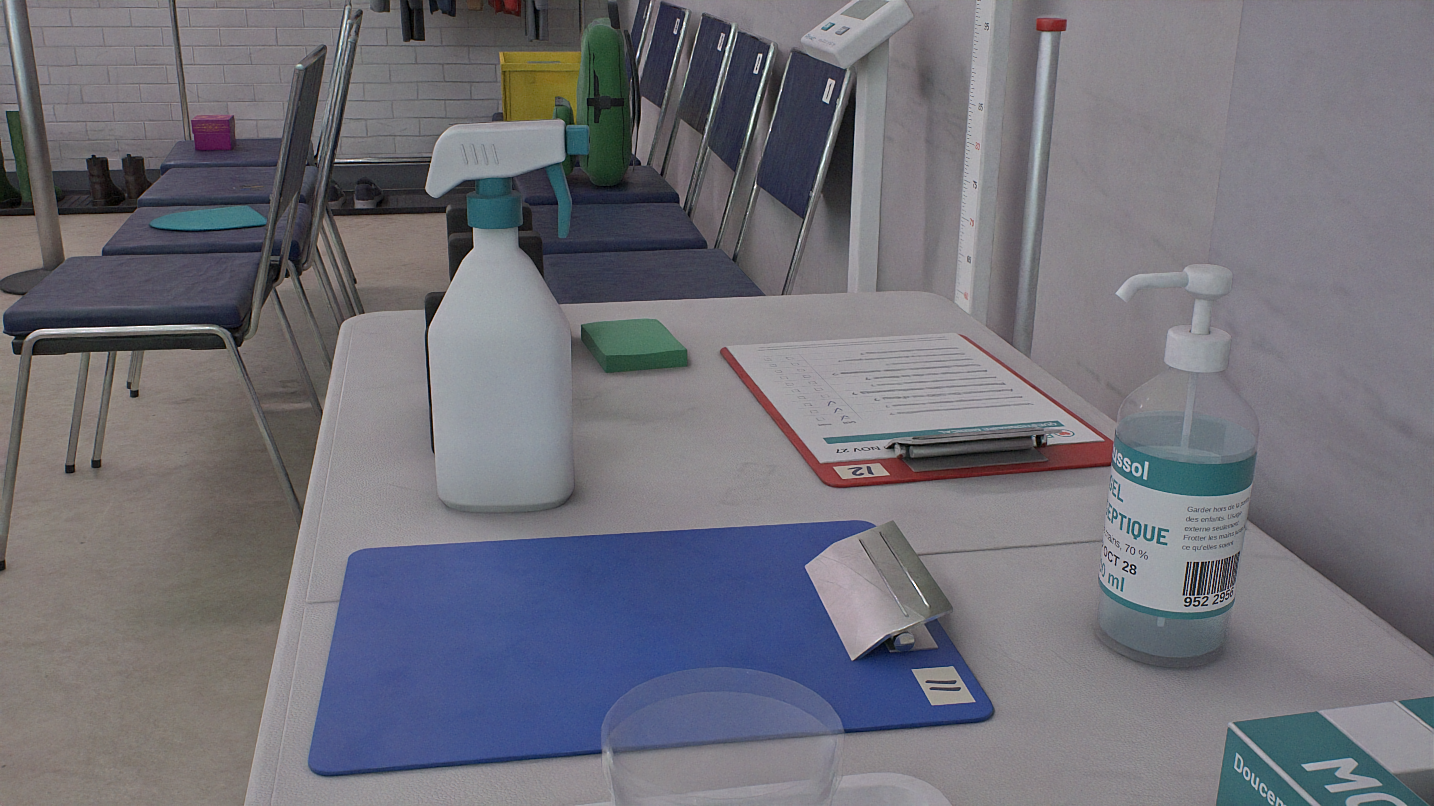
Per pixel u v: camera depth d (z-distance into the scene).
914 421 1.037
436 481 0.889
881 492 0.919
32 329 2.329
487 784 0.606
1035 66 1.762
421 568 0.797
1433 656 0.778
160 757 1.900
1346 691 0.689
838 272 2.689
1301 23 0.864
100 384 3.376
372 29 5.584
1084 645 0.729
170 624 2.252
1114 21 1.553
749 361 1.171
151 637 2.212
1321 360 0.862
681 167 4.358
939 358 1.187
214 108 5.564
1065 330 1.717
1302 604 0.777
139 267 2.603
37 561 2.462
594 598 0.765
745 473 0.947
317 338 2.884
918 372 1.149
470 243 1.101
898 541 0.782
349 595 0.764
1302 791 0.500
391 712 0.654
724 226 2.910
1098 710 0.669
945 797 0.560
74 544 2.530
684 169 4.307
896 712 0.659
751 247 3.434
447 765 0.617
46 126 5.463
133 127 5.527
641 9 4.485
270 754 0.628
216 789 1.833
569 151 0.824
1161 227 1.475
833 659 0.706
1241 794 0.536
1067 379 1.719
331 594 0.772
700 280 2.570
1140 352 1.534
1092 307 1.642
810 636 0.728
